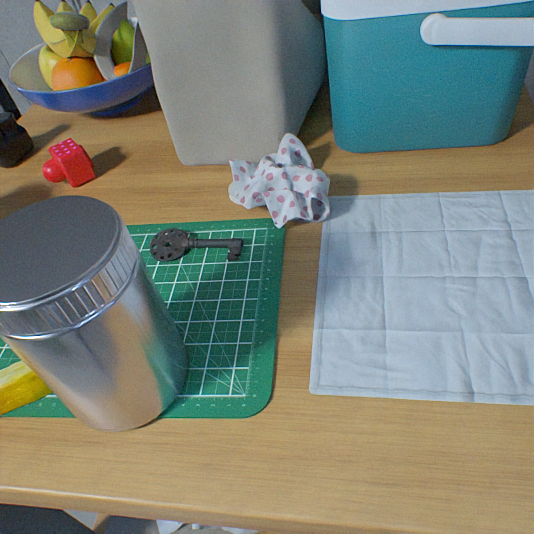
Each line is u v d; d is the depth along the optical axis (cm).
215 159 62.1
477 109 53.8
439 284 43.8
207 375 40.3
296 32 54.5
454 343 39.4
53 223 30.9
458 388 36.6
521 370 36.9
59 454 37.6
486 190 52.0
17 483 36.4
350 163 59.0
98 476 35.9
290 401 37.9
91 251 28.5
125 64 71.4
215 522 35.0
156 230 54.7
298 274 47.3
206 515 33.9
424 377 37.6
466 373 37.4
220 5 50.9
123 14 71.4
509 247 45.8
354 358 39.7
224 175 61.0
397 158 58.3
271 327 42.8
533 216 48.2
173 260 50.8
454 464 33.0
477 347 38.8
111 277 28.7
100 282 28.1
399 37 48.9
